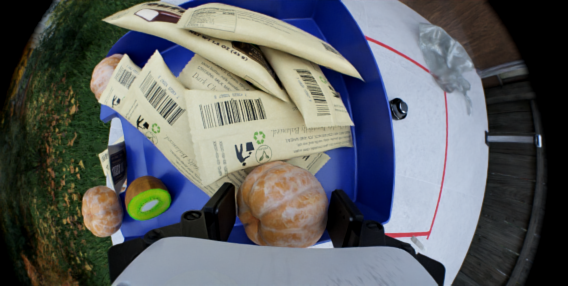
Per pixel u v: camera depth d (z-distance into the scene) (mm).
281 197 96
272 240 98
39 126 886
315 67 131
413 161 328
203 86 114
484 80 359
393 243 68
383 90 114
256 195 100
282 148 123
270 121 116
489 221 442
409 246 62
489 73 201
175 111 105
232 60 93
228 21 75
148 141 181
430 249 356
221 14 74
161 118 105
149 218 170
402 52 298
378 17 286
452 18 165
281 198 96
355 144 183
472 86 297
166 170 185
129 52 135
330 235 111
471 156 327
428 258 54
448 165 330
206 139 99
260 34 85
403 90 310
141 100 96
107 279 1093
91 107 919
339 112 130
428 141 323
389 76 307
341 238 91
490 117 456
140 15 56
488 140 304
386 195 130
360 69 135
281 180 100
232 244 52
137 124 106
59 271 686
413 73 304
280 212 94
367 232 70
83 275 1159
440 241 355
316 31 168
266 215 97
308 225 98
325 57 111
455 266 375
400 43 295
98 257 1070
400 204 338
